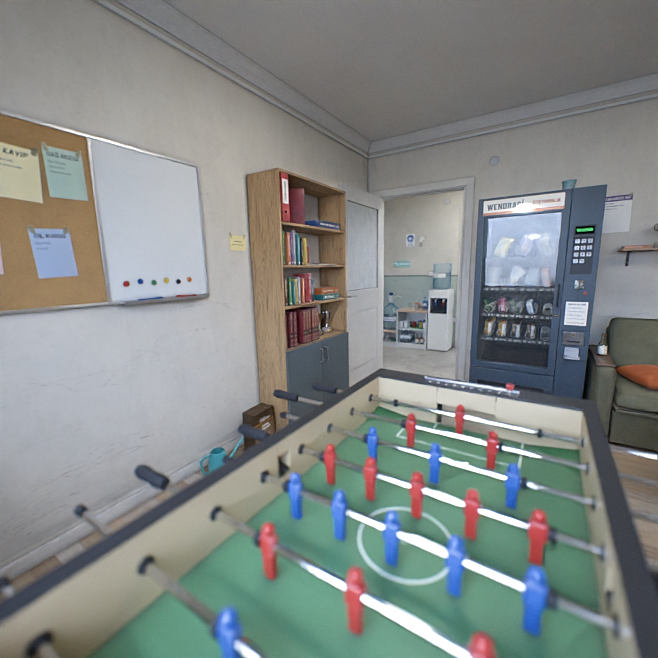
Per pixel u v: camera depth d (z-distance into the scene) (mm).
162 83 1860
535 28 2012
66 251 1539
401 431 1223
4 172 1346
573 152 2902
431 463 904
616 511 602
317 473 982
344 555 700
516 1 1802
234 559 696
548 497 862
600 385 2360
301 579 648
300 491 774
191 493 674
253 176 2359
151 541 601
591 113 2800
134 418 1874
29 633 461
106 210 1664
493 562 676
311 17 1888
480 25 1977
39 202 1445
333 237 3097
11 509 1458
